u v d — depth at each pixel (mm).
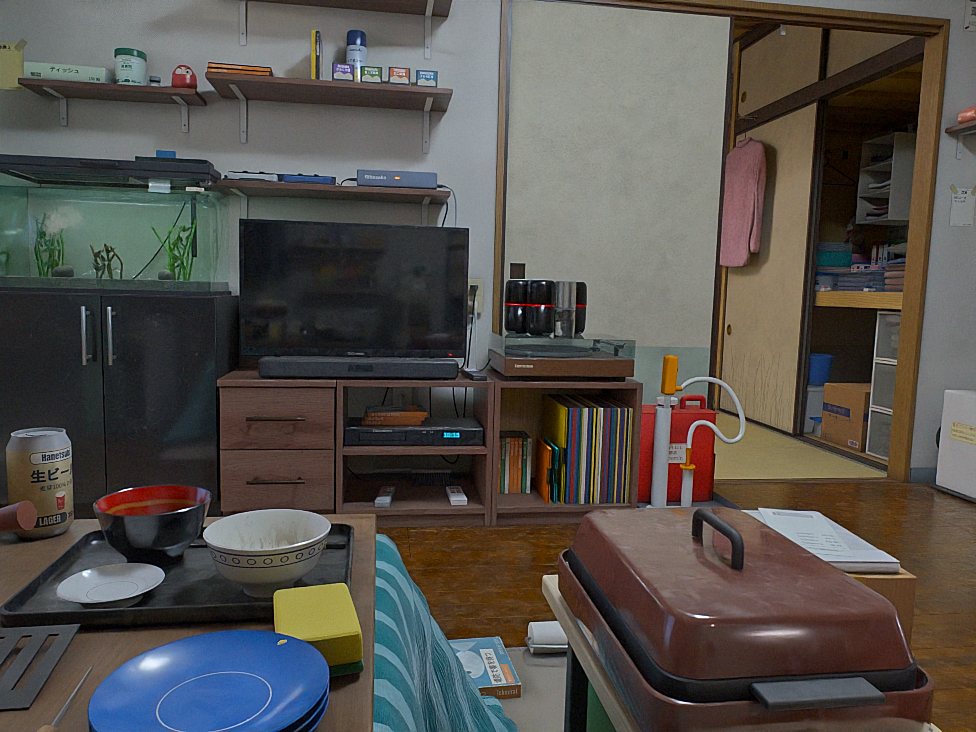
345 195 2398
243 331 2289
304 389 2149
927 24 2762
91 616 623
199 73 2413
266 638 549
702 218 2740
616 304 2728
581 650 773
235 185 2241
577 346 2723
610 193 2678
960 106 2821
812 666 591
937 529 2362
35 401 2105
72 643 602
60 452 841
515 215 2636
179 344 2145
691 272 2756
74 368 2110
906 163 3701
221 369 2241
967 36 2793
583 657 766
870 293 3373
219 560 665
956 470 2765
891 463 3024
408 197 2405
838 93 3580
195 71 2411
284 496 2175
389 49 2492
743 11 2669
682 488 2462
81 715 503
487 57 2542
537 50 2583
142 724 454
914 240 2908
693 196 2725
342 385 2157
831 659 594
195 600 679
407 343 2377
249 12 2415
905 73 3395
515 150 2611
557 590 914
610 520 831
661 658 595
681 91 2675
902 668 603
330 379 2176
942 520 2460
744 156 4251
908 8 2747
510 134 2602
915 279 2900
